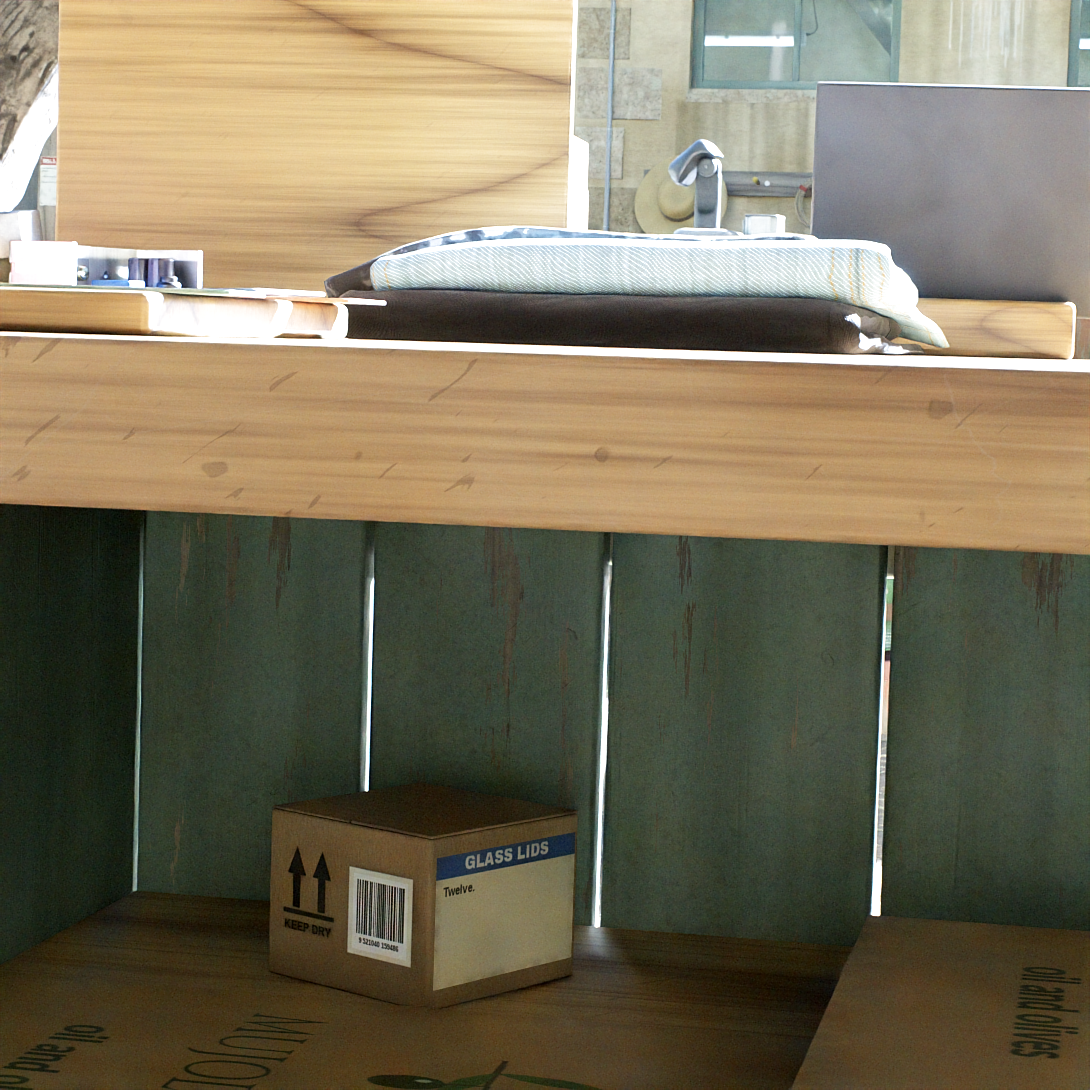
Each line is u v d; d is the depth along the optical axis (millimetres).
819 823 1183
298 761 1232
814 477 588
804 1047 993
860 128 1104
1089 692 1155
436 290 954
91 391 622
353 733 1225
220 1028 994
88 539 1175
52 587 1138
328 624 1224
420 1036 991
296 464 613
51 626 1139
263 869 1239
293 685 1230
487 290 962
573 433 599
